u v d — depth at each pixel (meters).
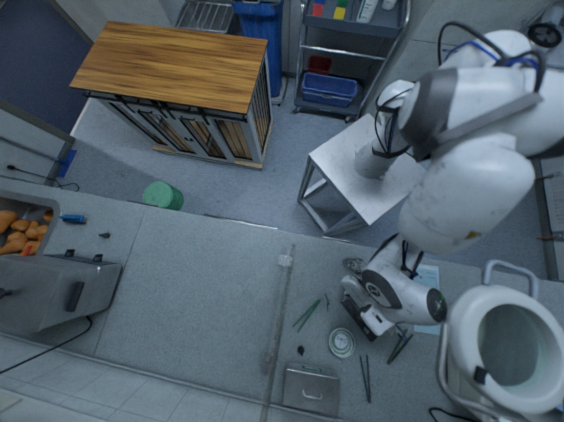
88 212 0.815
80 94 2.091
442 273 0.727
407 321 0.436
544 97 0.202
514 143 0.222
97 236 0.789
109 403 0.528
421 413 0.621
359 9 1.213
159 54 1.150
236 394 0.641
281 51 1.707
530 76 0.208
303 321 0.696
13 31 2.370
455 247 0.272
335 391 0.597
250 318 0.702
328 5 1.227
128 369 0.658
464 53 0.278
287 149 1.870
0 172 1.483
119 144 1.922
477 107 0.222
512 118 0.215
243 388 0.649
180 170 1.836
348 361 0.662
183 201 1.752
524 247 1.598
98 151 1.907
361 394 0.638
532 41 1.007
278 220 1.697
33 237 0.924
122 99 1.135
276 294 0.721
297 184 1.778
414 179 0.836
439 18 0.991
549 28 1.016
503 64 0.228
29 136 1.612
